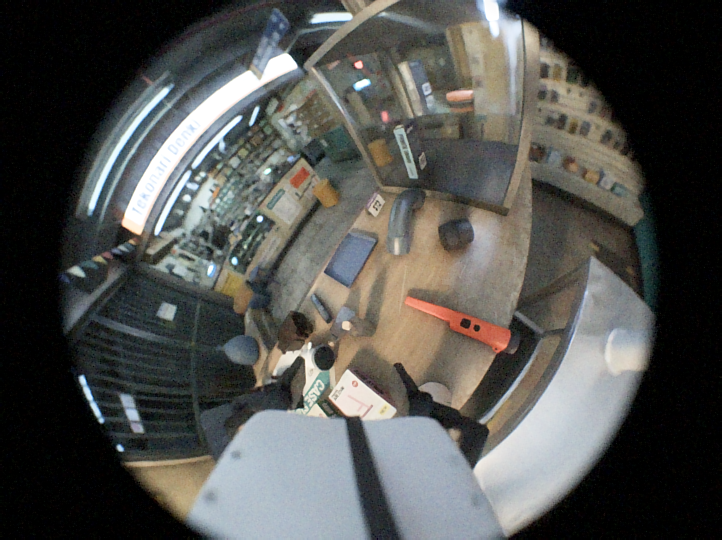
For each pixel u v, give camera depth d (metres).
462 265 0.276
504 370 0.622
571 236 0.524
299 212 2.461
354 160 2.895
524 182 0.233
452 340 0.235
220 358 2.080
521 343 0.622
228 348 1.013
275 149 3.455
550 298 0.579
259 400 0.061
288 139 3.426
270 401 0.059
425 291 0.298
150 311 0.925
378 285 0.360
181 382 1.379
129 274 0.559
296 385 0.088
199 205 2.660
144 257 0.809
